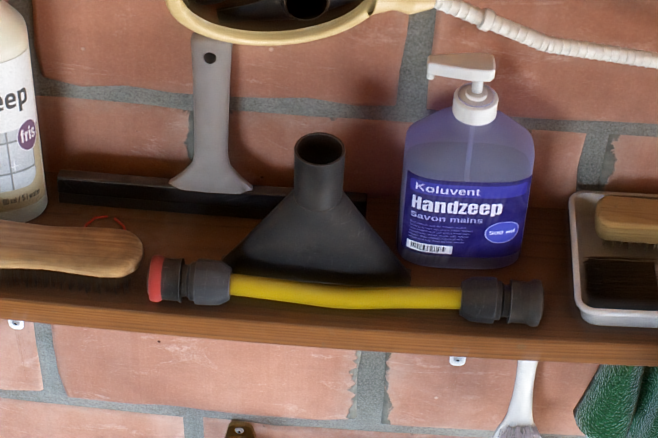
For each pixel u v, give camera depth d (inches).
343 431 56.14
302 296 43.88
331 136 43.05
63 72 46.46
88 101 47.12
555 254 46.44
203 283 43.54
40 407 56.66
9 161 45.04
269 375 54.31
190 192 46.86
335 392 54.63
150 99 46.94
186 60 45.83
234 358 53.88
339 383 54.30
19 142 44.82
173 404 55.79
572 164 47.25
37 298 44.25
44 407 56.63
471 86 43.30
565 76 45.11
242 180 46.79
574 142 46.70
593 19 43.79
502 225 44.65
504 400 54.32
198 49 44.52
